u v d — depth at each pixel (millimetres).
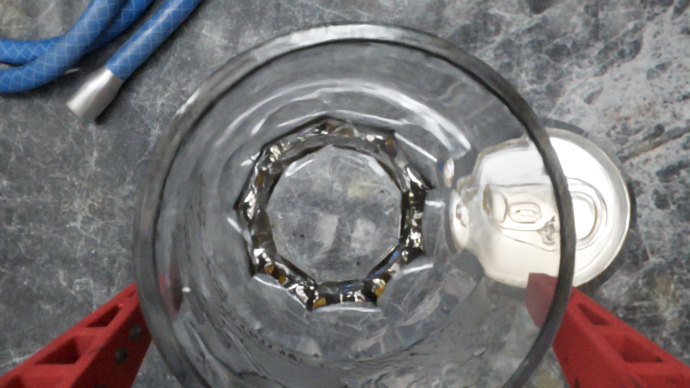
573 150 192
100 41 357
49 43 357
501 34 322
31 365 86
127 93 361
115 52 365
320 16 342
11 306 363
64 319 356
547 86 315
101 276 354
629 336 94
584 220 190
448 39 327
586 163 191
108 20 343
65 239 360
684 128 301
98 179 360
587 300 106
